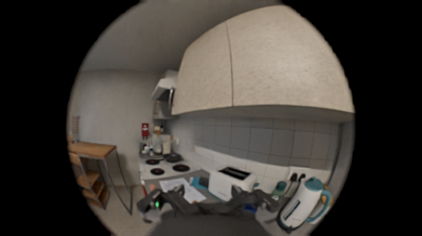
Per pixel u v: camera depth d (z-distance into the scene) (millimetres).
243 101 252
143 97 1275
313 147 226
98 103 512
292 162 327
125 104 1014
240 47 236
